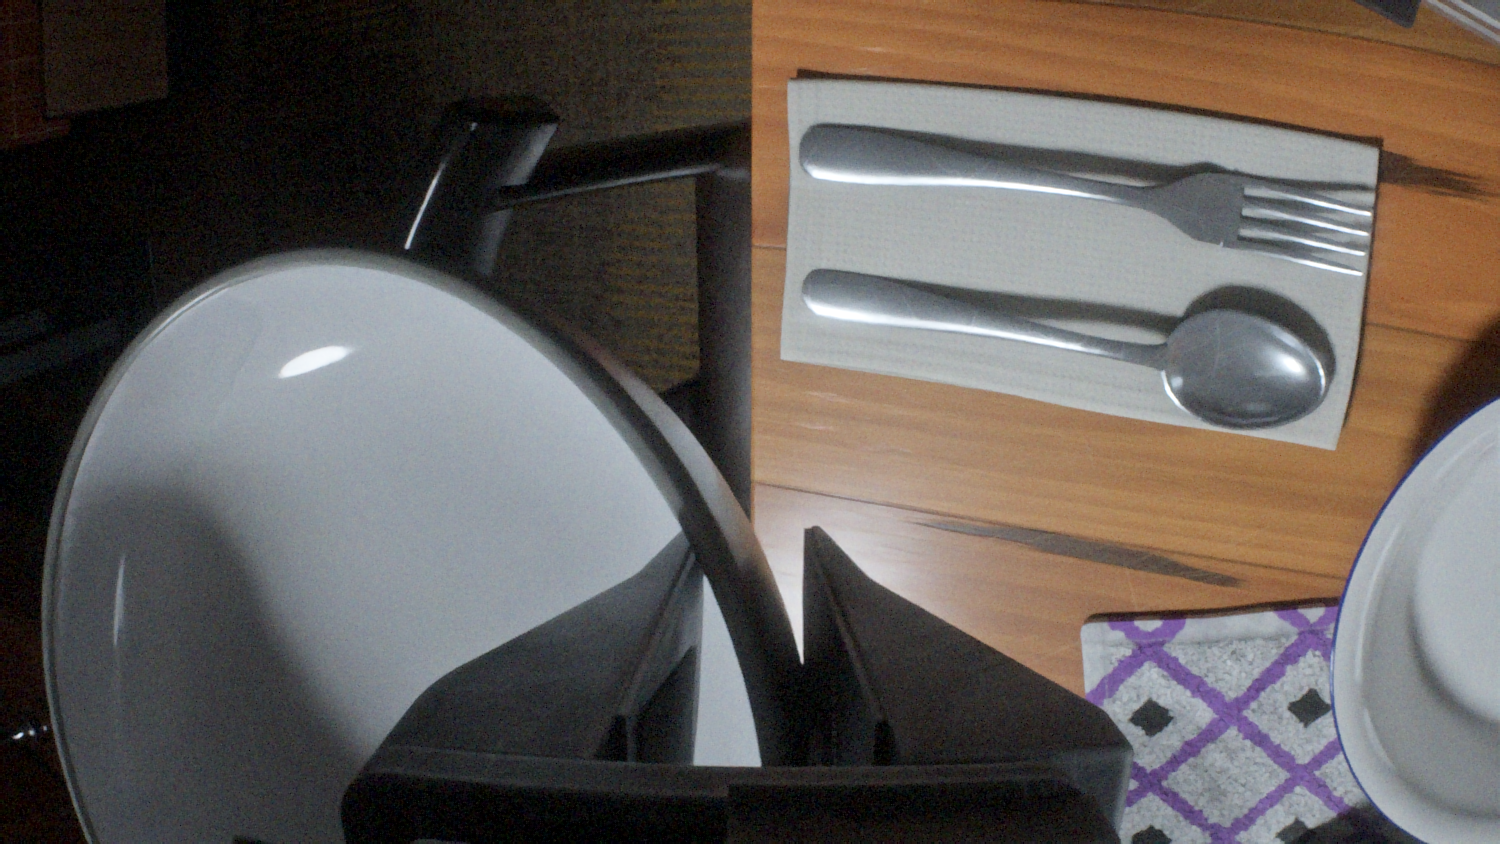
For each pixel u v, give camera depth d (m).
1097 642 0.358
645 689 0.095
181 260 1.621
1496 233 0.254
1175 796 0.365
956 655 0.098
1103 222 0.308
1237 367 0.303
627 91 1.163
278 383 0.183
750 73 1.095
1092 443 0.339
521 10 1.180
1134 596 0.350
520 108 0.426
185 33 1.347
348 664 0.186
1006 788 0.072
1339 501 0.306
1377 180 0.268
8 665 1.727
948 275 0.335
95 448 0.168
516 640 0.100
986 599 0.375
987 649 0.100
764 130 0.348
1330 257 0.279
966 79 0.314
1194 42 0.279
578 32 1.160
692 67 1.120
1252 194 0.284
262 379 0.182
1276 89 0.273
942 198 0.327
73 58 1.146
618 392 0.131
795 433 0.385
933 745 0.078
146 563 0.190
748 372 0.698
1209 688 0.345
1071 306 0.322
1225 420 0.304
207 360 0.174
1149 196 0.289
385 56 1.287
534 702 0.085
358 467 0.184
